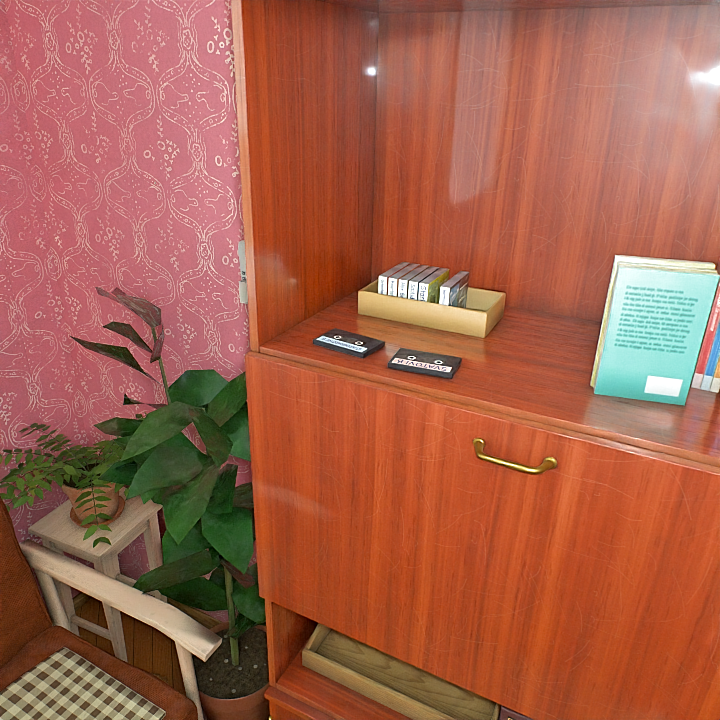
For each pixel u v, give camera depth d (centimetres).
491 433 83.0
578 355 98.5
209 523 132.6
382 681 131.5
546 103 103.9
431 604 99.5
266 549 114.1
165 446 138.1
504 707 109.2
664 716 86.3
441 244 121.7
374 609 106.3
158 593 206.3
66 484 179.5
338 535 103.9
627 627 84.0
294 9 89.6
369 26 109.5
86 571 158.7
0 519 153.5
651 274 78.2
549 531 84.3
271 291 99.5
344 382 91.6
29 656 154.7
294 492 105.1
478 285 121.2
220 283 155.8
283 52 89.4
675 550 76.7
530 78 103.7
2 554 153.4
